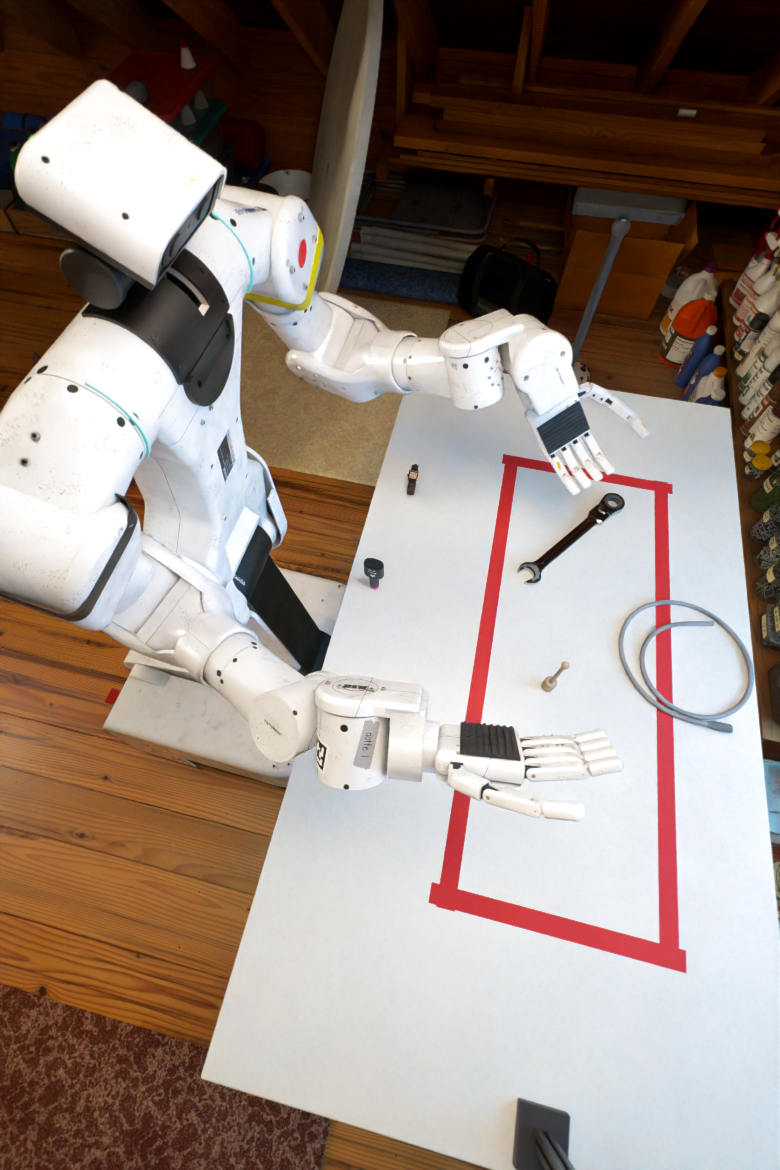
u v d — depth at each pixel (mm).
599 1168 633
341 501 2033
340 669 915
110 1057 1274
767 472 1830
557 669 916
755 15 1940
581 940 736
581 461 888
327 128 2163
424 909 753
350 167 1662
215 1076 670
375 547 1029
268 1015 698
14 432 411
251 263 565
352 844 791
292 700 582
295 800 818
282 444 2156
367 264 2592
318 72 2694
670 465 1122
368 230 2755
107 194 365
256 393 2288
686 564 1012
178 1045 1284
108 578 454
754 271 2110
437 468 1118
